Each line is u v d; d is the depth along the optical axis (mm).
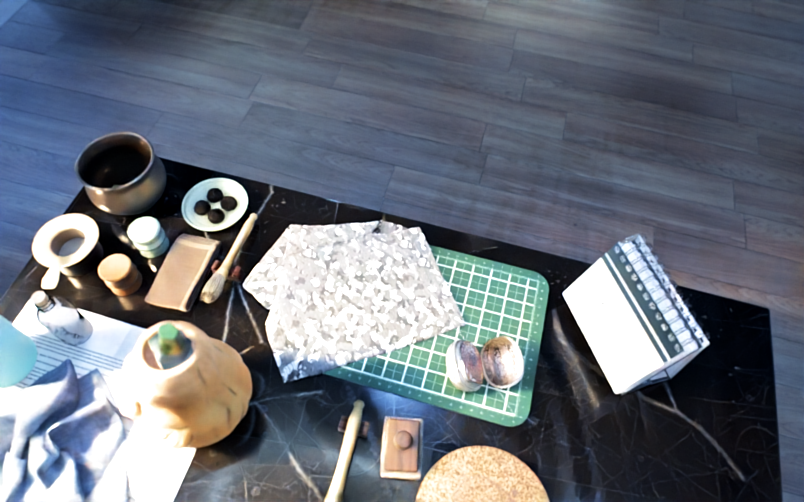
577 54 2293
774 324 1659
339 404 662
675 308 600
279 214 806
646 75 2236
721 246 1805
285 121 2052
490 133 2044
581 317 692
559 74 2225
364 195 1879
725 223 1854
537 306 734
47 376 668
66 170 1908
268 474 619
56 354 686
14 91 2109
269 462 625
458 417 657
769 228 1847
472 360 662
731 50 2337
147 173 746
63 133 1999
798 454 1457
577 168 1965
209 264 750
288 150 1978
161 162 790
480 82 2188
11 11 2368
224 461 625
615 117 2104
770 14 2483
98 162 787
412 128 2048
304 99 2115
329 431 645
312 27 2344
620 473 627
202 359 515
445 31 2350
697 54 2316
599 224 1839
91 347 692
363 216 807
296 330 700
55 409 638
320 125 2045
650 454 639
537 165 1968
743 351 709
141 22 2341
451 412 660
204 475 616
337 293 727
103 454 623
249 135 2012
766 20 2458
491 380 673
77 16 2356
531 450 639
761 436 652
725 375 692
